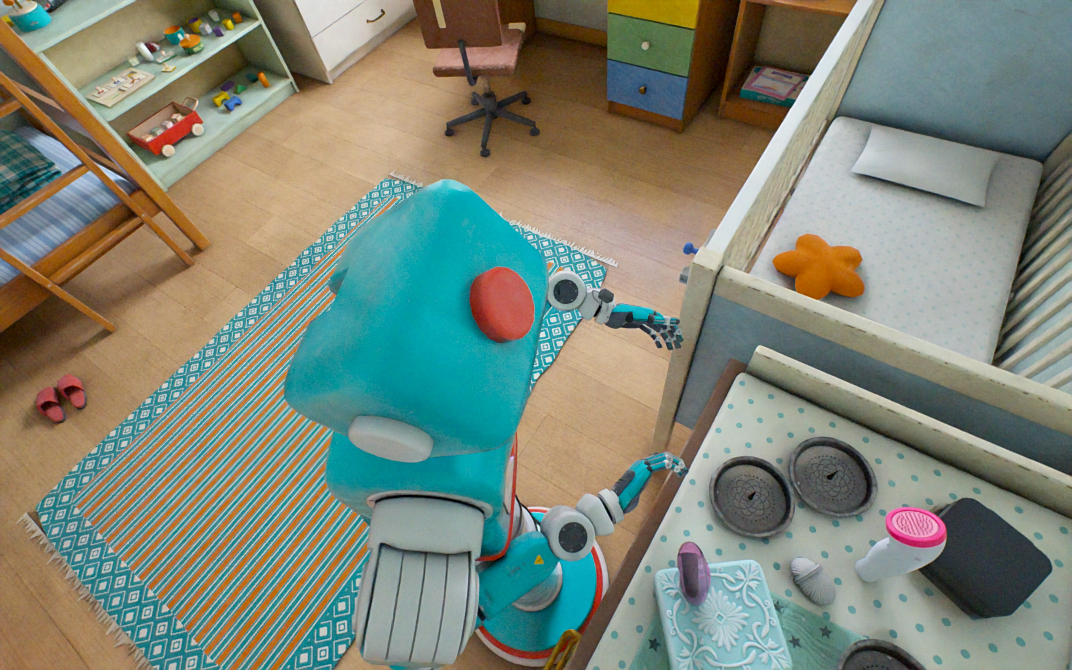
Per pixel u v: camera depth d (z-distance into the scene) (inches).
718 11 86.21
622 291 79.28
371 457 16.25
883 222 56.85
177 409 76.76
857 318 31.12
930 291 51.49
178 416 76.06
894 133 61.86
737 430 30.32
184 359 82.11
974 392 29.35
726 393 32.65
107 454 73.95
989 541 23.94
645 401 69.15
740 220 37.25
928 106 62.25
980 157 58.31
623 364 72.53
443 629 14.77
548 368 73.57
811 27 90.64
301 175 104.12
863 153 61.68
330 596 60.10
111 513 68.98
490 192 94.70
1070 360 40.06
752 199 38.21
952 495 27.07
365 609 14.65
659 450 61.82
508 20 113.38
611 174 93.58
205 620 60.27
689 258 81.21
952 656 23.51
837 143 64.37
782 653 21.76
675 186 90.11
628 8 84.05
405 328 10.14
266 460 70.54
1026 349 43.97
